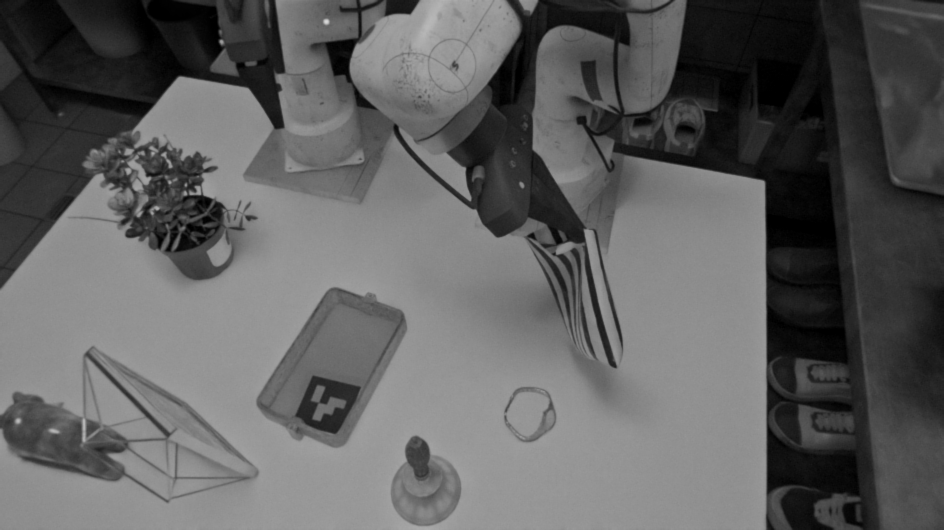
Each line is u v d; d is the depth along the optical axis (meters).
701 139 1.971
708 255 0.942
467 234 0.966
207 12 2.041
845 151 0.966
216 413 0.795
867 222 0.882
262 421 0.789
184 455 0.762
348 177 1.016
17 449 0.703
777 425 1.381
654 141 1.976
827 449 1.365
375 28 0.490
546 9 2.143
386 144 1.062
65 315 0.880
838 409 1.449
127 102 2.393
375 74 0.477
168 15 2.156
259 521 0.717
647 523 0.716
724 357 0.841
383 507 0.727
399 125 0.528
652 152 1.075
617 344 0.633
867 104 1.032
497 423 0.788
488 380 0.822
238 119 1.121
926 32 1.151
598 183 0.975
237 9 0.538
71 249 0.949
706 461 0.758
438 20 0.440
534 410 0.798
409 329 0.867
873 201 0.906
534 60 2.218
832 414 1.361
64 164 2.197
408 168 1.048
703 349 0.848
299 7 0.830
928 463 0.680
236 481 0.726
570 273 0.715
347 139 1.007
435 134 0.518
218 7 0.553
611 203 0.983
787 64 1.939
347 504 0.729
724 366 0.833
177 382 0.820
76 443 0.707
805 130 1.762
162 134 1.099
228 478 0.744
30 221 2.043
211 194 1.015
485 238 0.961
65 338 0.858
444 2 0.441
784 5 1.994
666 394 0.810
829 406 1.453
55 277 0.918
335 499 0.732
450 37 0.443
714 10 2.067
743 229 0.971
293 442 0.773
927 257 0.846
